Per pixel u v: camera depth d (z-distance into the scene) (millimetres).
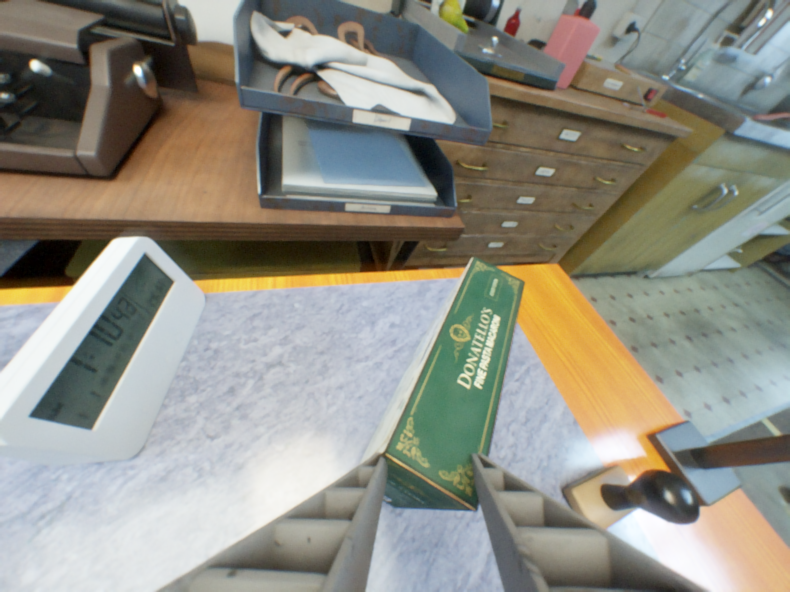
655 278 1894
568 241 1224
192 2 440
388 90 316
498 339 137
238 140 399
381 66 378
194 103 437
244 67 252
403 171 405
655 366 1359
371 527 71
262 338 243
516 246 1155
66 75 289
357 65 338
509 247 1148
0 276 641
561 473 230
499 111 674
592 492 211
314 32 391
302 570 58
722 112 930
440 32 602
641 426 278
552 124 739
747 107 1437
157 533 157
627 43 1150
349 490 74
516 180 865
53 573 141
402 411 105
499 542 63
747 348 1634
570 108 696
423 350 165
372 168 389
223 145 383
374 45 474
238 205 315
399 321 289
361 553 60
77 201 266
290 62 301
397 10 780
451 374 118
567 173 895
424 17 666
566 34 664
